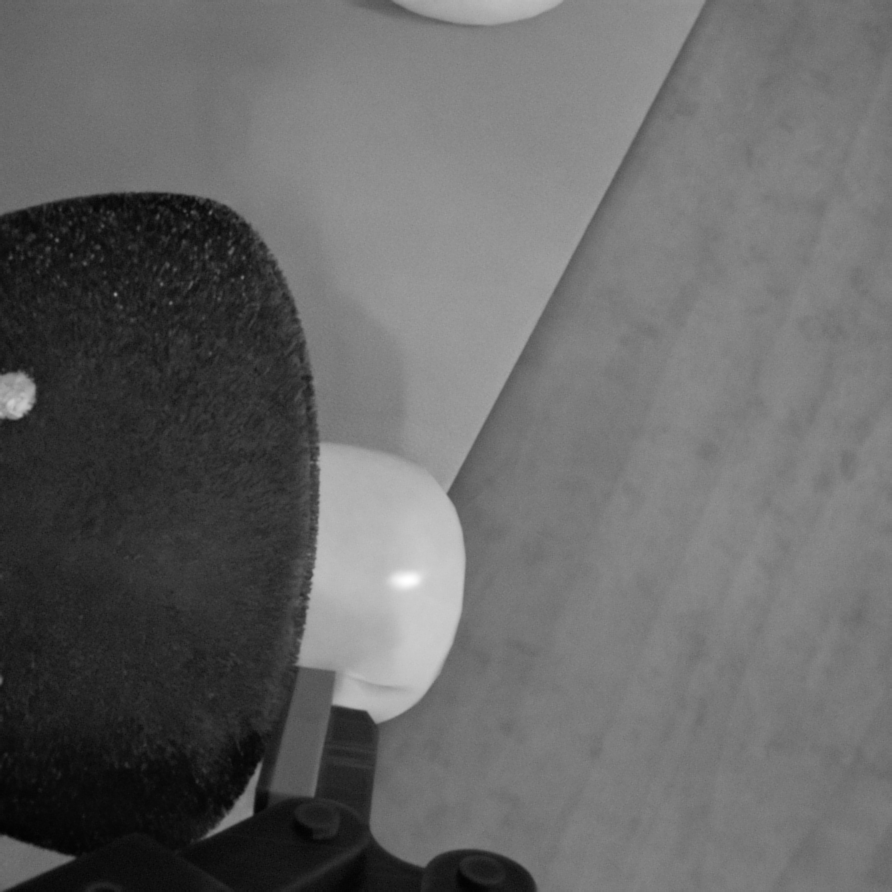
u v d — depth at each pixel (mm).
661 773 241
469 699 239
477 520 248
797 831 242
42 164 248
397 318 251
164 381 150
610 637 246
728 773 243
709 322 265
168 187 251
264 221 252
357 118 260
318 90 260
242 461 150
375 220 255
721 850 239
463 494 248
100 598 144
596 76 270
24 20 255
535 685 242
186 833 166
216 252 163
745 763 244
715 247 269
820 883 240
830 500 259
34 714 147
